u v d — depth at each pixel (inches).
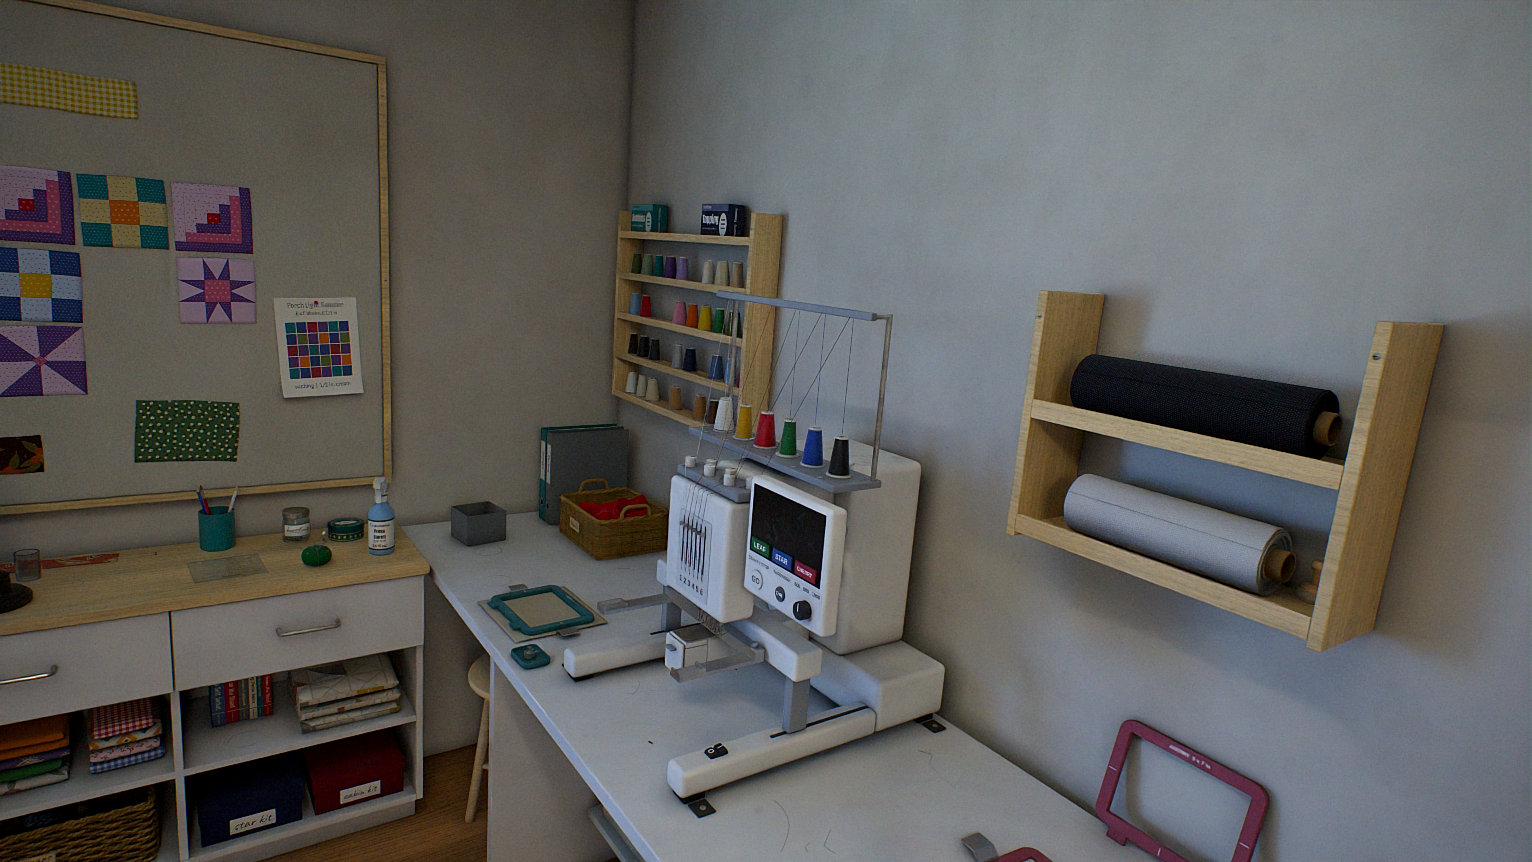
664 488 106.98
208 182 84.94
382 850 91.49
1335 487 40.26
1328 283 45.34
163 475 87.84
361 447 97.94
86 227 80.43
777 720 65.84
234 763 83.69
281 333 91.06
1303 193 46.09
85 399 83.04
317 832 91.61
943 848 52.88
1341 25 44.29
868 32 72.73
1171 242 52.12
